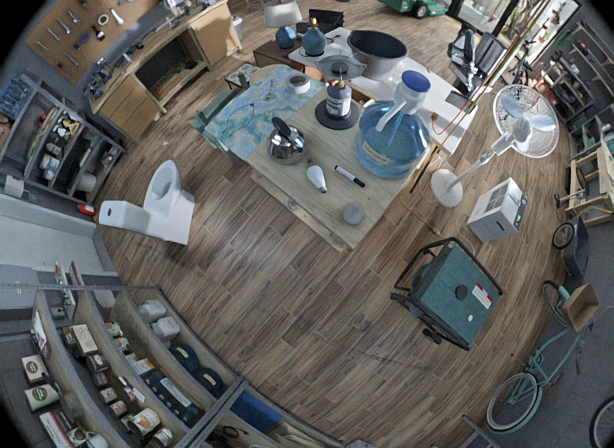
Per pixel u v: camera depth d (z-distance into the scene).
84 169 1.456
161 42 1.190
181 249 1.749
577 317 0.834
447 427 1.384
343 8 2.302
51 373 0.334
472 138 1.840
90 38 0.650
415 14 2.110
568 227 1.427
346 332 1.615
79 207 1.554
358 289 1.662
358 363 1.570
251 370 1.579
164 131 1.968
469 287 1.120
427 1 2.075
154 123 2.005
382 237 1.715
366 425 1.458
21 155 0.618
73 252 1.329
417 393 1.493
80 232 1.579
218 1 1.254
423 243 1.697
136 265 1.741
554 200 1.706
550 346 1.234
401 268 1.674
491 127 1.866
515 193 1.208
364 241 1.714
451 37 2.184
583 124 1.380
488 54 0.820
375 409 1.487
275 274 1.697
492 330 1.541
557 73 1.325
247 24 2.284
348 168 0.898
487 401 1.395
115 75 1.148
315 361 1.584
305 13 2.281
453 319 1.096
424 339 1.577
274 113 0.953
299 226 1.746
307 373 1.568
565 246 1.335
